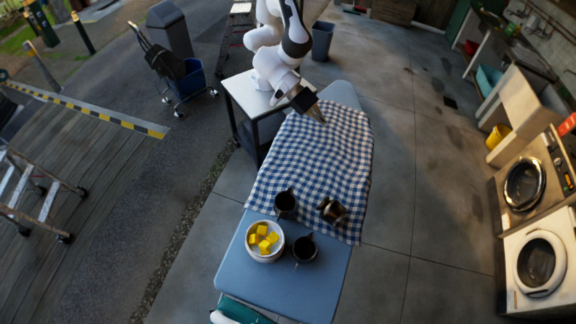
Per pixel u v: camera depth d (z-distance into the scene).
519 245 1.190
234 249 0.702
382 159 1.987
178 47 2.552
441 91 2.621
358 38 3.296
